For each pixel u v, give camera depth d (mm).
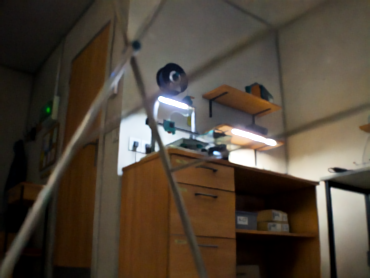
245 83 3317
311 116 3295
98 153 2609
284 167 3377
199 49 3063
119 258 2174
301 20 3579
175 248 1842
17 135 4455
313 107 3295
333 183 2415
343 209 2878
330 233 2279
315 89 3311
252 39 263
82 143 483
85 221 2622
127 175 2279
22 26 3773
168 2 2977
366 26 2991
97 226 2422
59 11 3564
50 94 3960
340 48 3168
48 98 3993
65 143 3263
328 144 3103
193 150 2171
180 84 328
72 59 3532
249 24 3576
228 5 3449
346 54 3109
